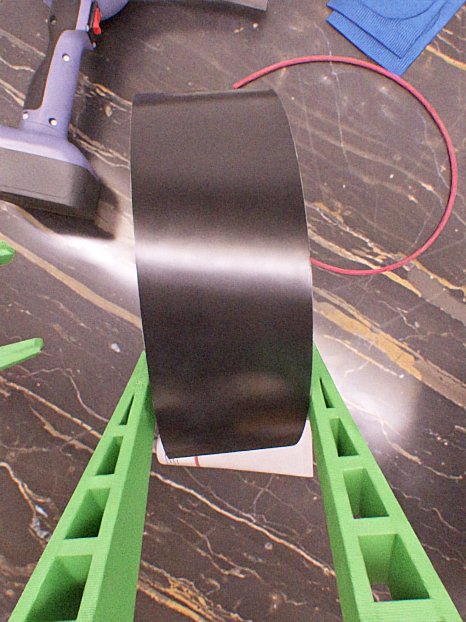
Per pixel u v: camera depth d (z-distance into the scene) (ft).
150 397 0.422
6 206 1.332
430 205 1.362
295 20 1.393
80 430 1.293
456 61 1.396
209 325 0.340
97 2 1.211
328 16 1.392
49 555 0.285
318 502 1.295
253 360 0.353
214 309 0.337
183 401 0.365
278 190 0.343
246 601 1.271
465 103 1.387
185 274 0.332
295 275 0.339
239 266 0.335
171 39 1.379
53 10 1.161
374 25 1.375
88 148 1.349
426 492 1.304
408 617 0.237
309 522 1.290
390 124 1.377
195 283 0.333
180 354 0.344
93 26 1.193
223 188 0.341
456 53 1.398
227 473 1.294
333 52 1.388
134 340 1.314
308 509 1.293
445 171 1.371
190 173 0.343
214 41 1.382
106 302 1.319
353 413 1.314
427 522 1.298
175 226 0.333
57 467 1.284
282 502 1.292
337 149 1.367
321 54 1.387
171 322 0.336
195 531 1.281
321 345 1.326
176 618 1.264
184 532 1.280
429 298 1.343
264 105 0.388
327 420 0.357
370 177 1.364
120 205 1.340
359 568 0.259
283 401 0.377
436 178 1.369
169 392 0.358
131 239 1.334
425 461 1.310
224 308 0.338
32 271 1.320
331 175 1.361
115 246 1.331
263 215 0.338
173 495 1.286
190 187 0.340
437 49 1.397
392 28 1.375
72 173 1.118
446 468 1.310
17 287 1.316
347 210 1.355
